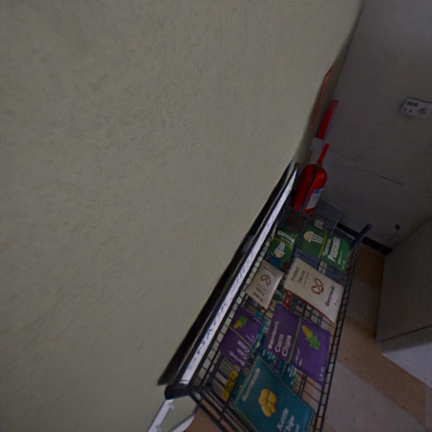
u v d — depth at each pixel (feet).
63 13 0.342
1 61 0.304
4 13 0.290
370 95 4.470
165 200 0.774
